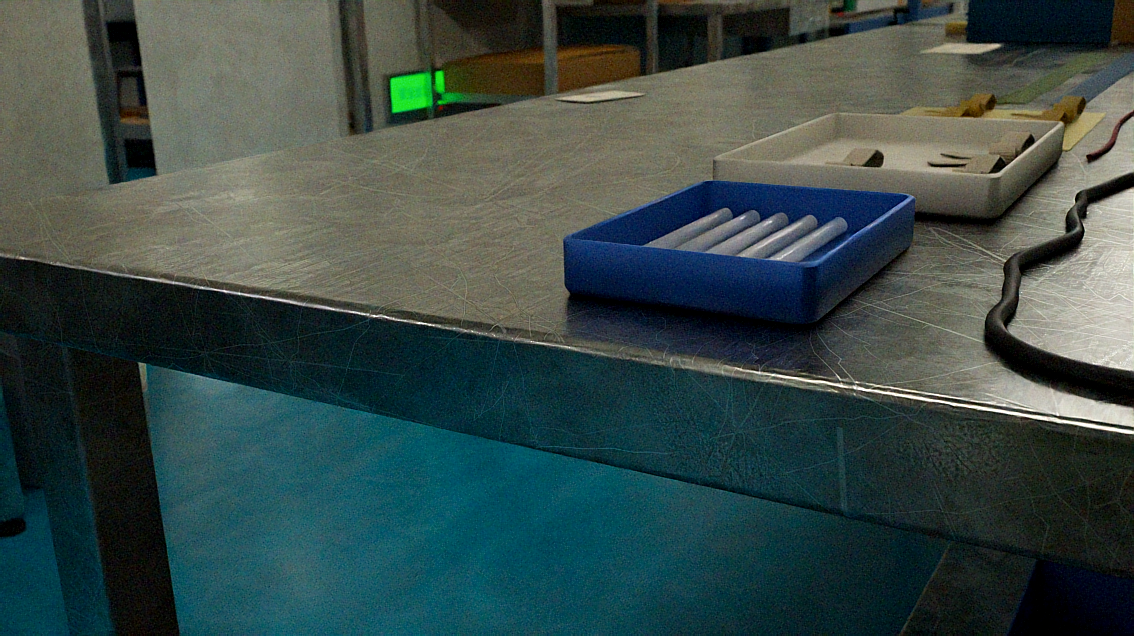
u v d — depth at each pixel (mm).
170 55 3870
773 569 1708
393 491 2005
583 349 338
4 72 2508
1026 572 1256
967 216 475
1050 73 1051
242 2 3615
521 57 3709
